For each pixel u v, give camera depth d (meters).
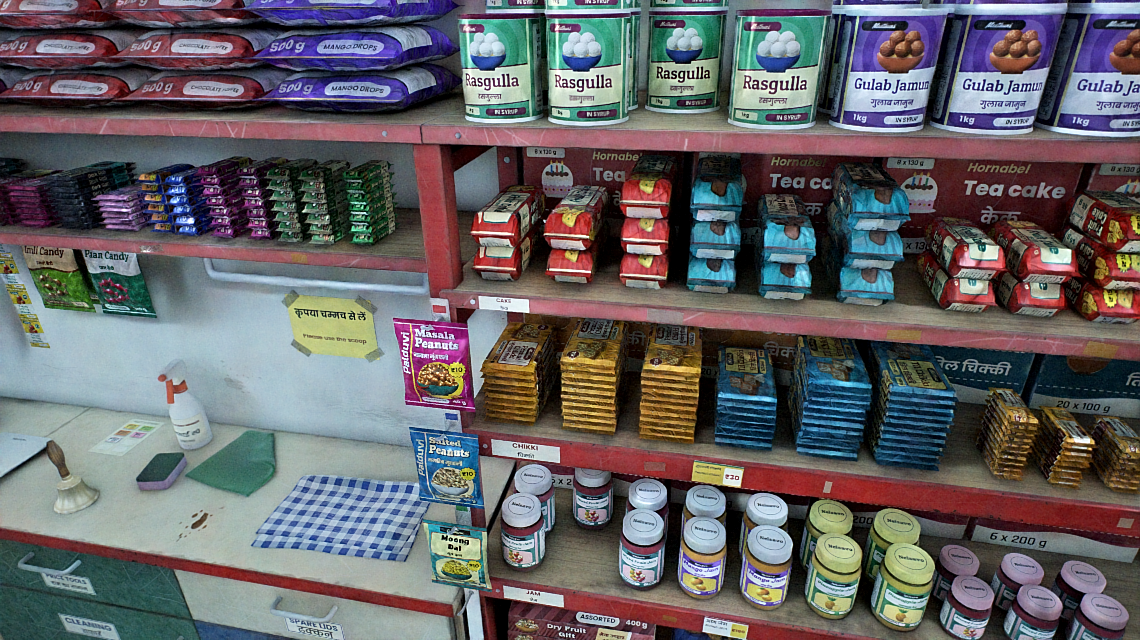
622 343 1.028
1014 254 0.825
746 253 1.046
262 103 0.953
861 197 0.797
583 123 0.803
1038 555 1.198
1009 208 0.973
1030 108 0.709
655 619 1.121
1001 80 0.695
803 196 1.027
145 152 1.379
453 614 1.174
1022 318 0.823
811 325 0.833
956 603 1.024
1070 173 0.936
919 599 1.020
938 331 0.802
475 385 1.468
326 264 1.082
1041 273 0.778
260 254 1.100
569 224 0.894
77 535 1.330
